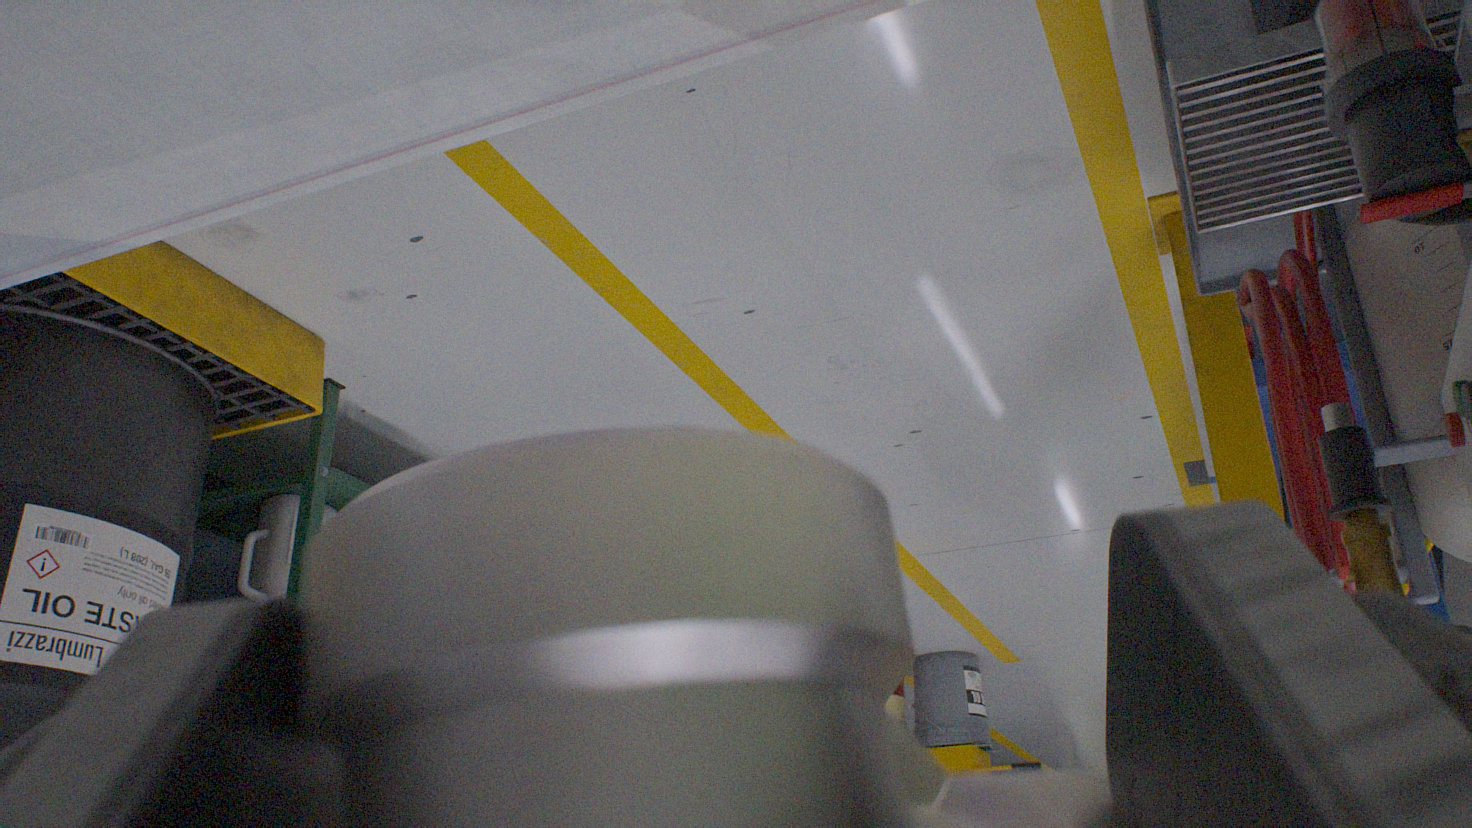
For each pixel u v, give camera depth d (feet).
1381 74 2.437
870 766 0.187
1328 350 4.159
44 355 6.103
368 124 1.736
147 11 1.525
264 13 1.531
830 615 0.181
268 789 0.194
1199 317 6.082
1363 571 3.032
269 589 8.083
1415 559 4.102
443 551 0.175
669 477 0.177
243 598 9.655
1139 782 0.207
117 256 6.174
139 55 1.598
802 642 0.178
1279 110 3.440
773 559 0.179
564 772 0.166
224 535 8.981
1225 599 0.170
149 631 0.196
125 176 1.841
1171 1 4.090
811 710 0.180
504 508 0.175
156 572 6.331
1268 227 5.376
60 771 0.164
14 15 1.528
